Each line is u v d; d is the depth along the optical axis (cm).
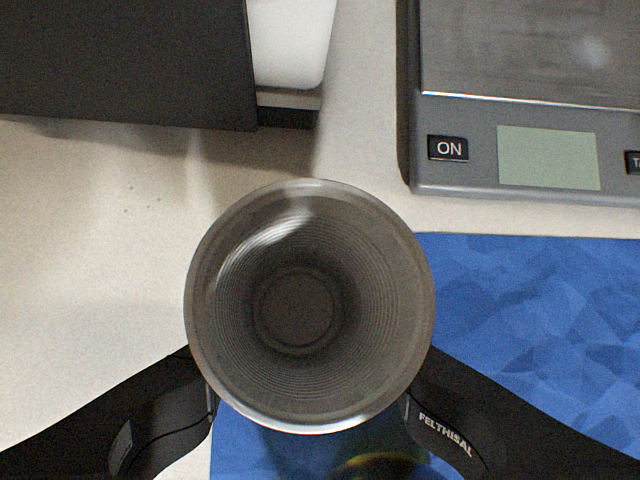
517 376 21.4
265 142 22.5
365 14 24.7
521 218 23.2
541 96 22.6
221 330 13.1
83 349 19.6
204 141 22.2
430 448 11.4
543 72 22.9
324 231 15.4
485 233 22.8
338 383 13.7
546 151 22.3
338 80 23.7
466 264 22.3
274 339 20.5
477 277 22.2
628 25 24.1
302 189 12.1
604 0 24.2
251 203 11.7
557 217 23.5
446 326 21.5
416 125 22.0
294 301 20.8
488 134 22.2
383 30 24.7
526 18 23.4
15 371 19.2
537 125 22.6
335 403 11.9
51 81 16.7
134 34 13.8
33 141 21.3
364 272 16.2
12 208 20.5
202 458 19.3
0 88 17.4
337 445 19.9
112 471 8.5
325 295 21.0
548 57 23.1
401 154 23.2
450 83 22.1
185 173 21.8
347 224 14.0
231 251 13.2
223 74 15.9
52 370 19.3
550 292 22.5
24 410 18.9
